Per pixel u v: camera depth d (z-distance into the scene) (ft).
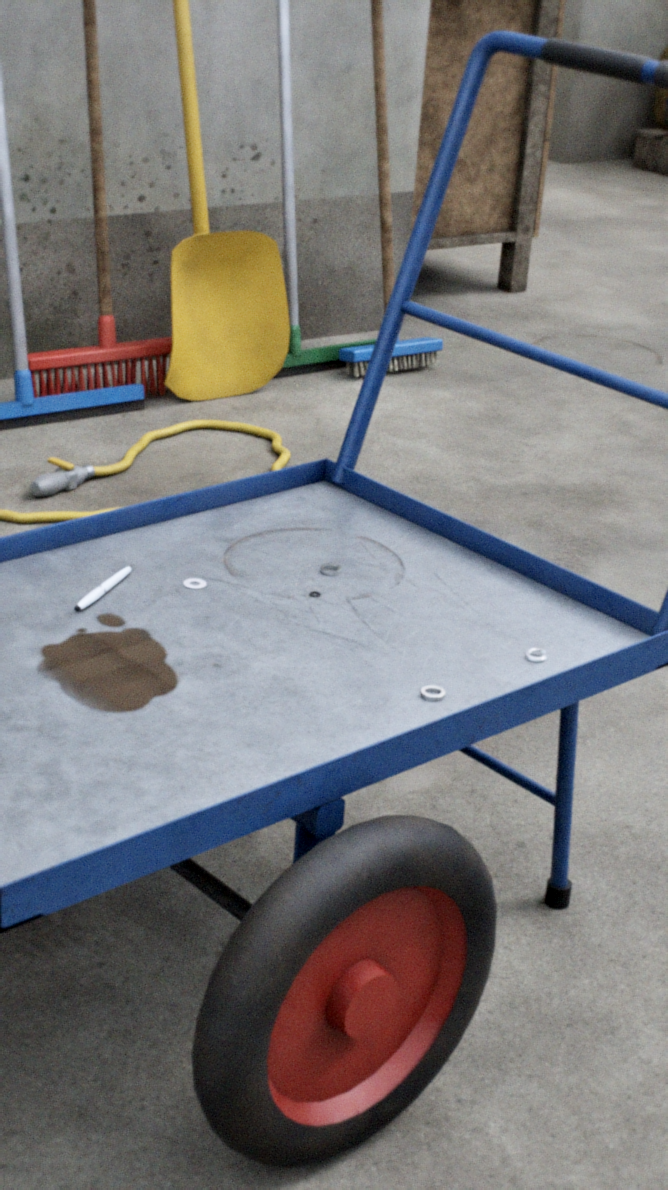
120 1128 6.002
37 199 12.645
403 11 13.778
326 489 7.881
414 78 14.079
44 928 6.999
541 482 11.866
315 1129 5.725
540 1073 6.407
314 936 5.328
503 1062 6.449
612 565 10.673
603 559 10.747
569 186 20.822
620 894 7.487
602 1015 6.736
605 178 21.408
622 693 9.164
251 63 13.199
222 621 6.598
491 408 13.201
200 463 11.759
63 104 12.477
